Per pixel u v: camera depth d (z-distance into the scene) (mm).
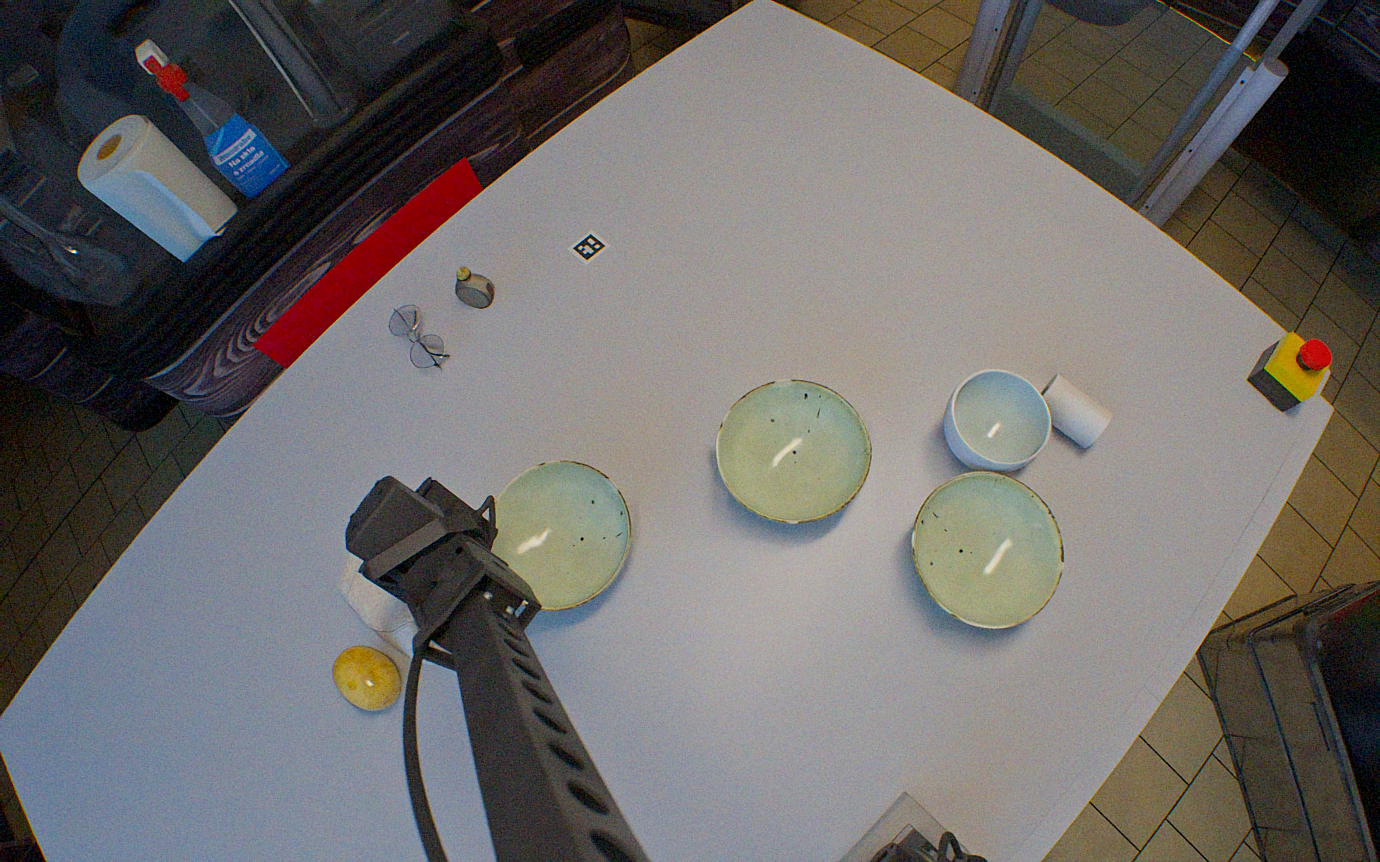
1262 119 1340
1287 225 1502
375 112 742
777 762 579
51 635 1488
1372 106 1343
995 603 573
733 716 593
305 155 732
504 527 616
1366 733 854
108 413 1504
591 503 631
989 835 545
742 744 586
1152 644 574
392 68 751
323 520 680
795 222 728
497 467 677
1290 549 1276
